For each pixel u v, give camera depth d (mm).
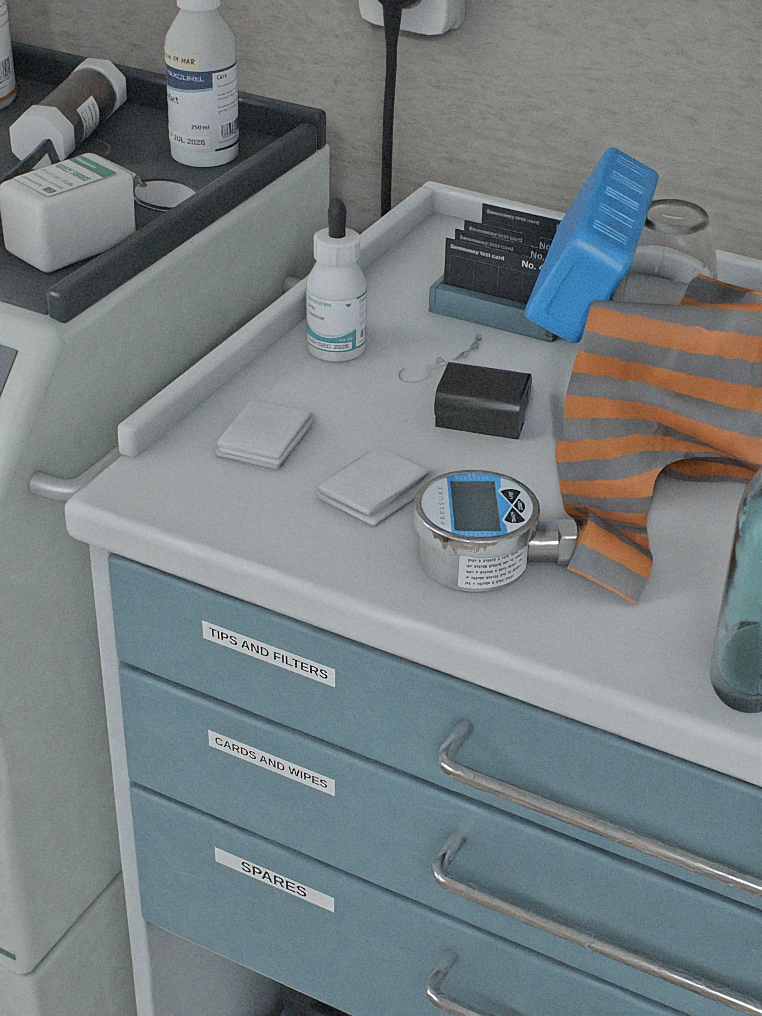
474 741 968
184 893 1194
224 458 1069
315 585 963
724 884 930
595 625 937
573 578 972
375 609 946
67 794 1311
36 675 1220
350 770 1035
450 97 1385
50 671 1236
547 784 957
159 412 1077
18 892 1293
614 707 891
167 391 1093
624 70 1298
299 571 972
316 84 1442
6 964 1352
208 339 1303
